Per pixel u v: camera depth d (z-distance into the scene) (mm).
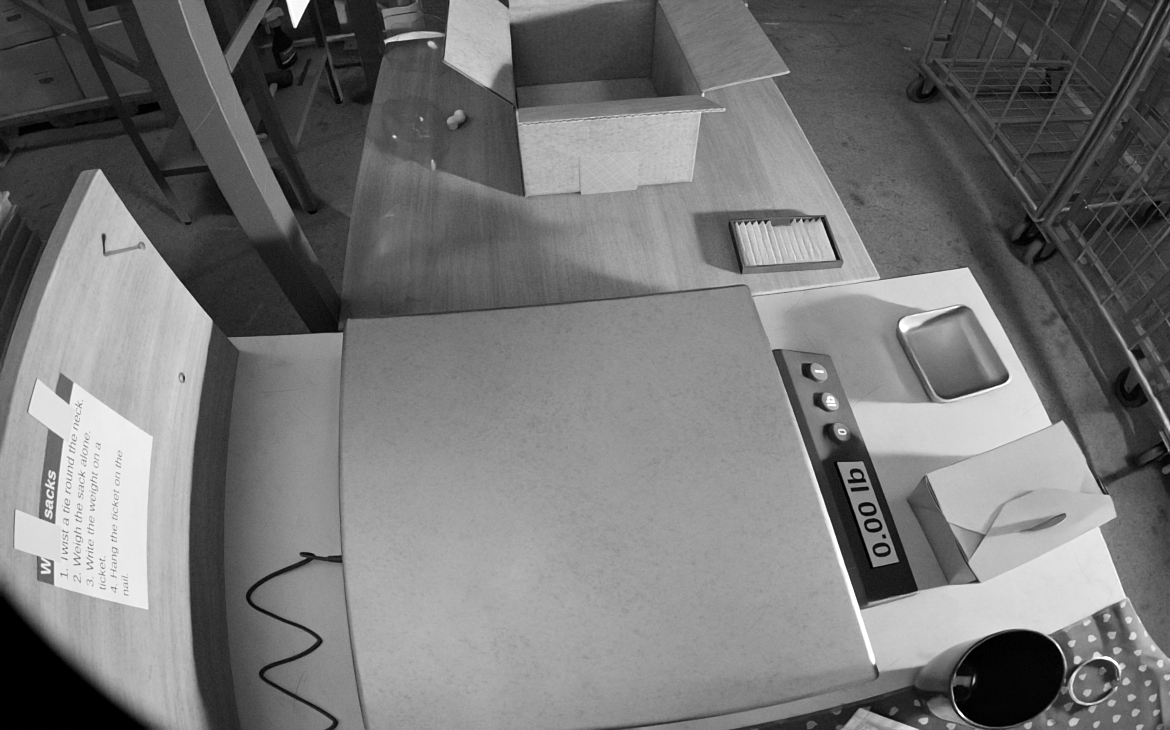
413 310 752
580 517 402
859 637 340
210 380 469
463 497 405
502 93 764
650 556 384
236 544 406
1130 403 1435
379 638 321
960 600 411
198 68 441
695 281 809
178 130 1706
